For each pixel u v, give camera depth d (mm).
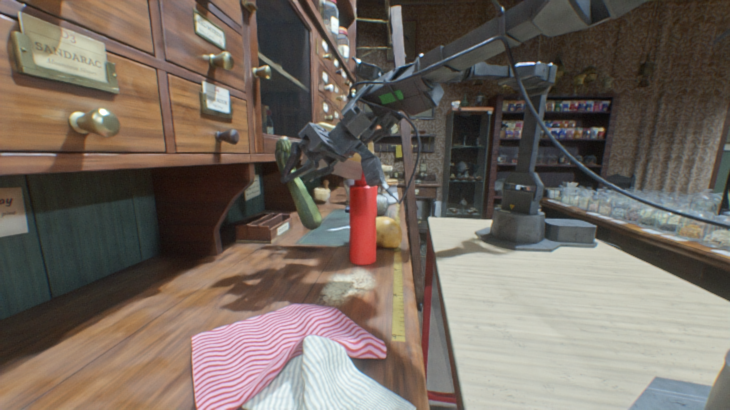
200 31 396
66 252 428
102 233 480
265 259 577
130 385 262
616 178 3205
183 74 368
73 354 301
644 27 2984
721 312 425
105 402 244
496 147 3081
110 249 494
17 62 207
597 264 609
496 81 3260
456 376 309
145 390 257
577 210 1846
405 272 523
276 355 296
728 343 354
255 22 546
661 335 368
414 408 239
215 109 428
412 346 322
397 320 371
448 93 3333
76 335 332
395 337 336
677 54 2996
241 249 634
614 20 3038
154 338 329
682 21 2939
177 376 274
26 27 211
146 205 563
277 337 325
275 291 444
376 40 3298
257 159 571
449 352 377
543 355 328
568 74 3176
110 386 261
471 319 398
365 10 3252
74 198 436
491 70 610
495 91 3280
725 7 2878
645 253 1362
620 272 568
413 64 399
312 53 914
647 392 267
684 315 416
